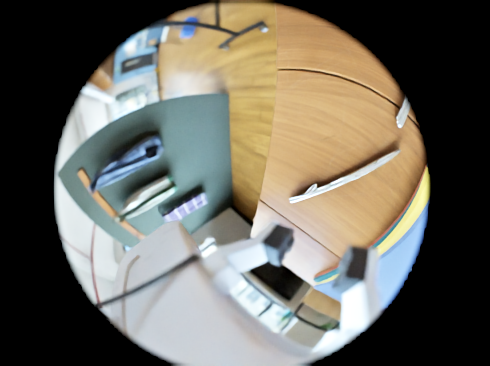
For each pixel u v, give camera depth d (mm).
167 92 2270
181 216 1213
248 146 1131
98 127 1094
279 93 75
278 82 67
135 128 487
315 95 54
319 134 71
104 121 1446
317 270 148
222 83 850
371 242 53
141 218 865
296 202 129
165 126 678
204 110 843
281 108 83
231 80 759
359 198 62
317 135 73
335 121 54
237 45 416
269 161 132
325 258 122
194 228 1686
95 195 345
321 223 110
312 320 536
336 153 67
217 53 576
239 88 772
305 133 81
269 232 50
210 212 1794
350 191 68
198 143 1014
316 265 146
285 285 1068
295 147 96
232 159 1481
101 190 403
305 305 792
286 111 82
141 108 435
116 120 320
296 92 63
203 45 533
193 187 1269
